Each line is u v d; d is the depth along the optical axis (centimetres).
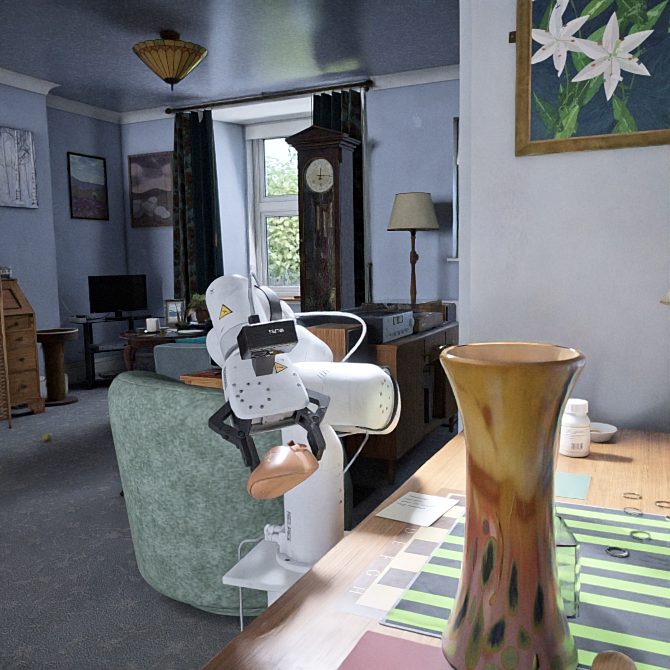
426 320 361.2
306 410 86.7
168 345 364.2
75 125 616.3
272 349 82.6
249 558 107.0
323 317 363.0
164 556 198.0
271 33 435.1
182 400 184.5
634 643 61.9
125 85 555.6
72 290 619.4
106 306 608.6
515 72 159.9
